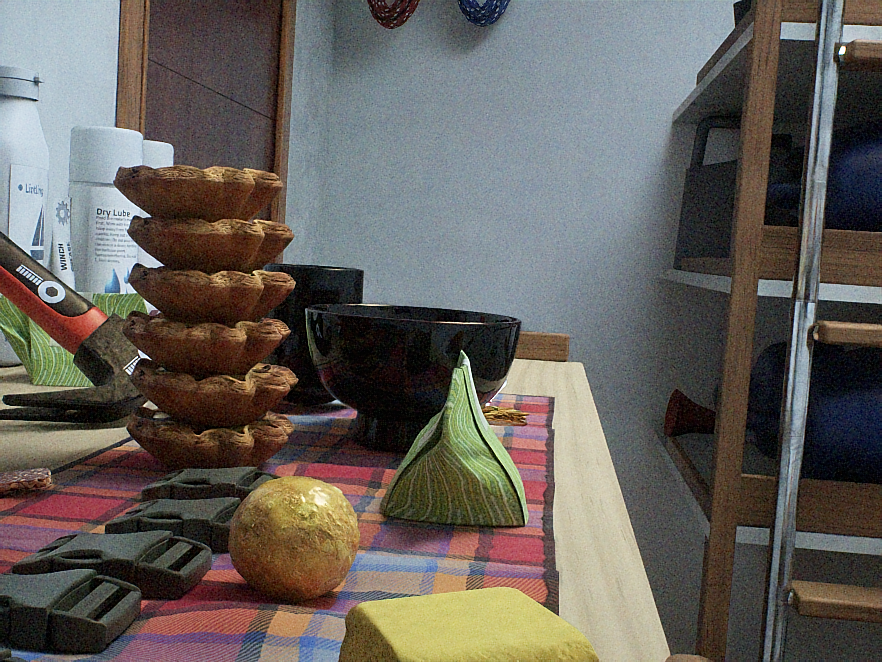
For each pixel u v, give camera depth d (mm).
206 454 459
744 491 1175
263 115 1765
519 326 562
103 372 589
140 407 494
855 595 1117
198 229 457
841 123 1744
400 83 2169
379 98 2196
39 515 395
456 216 2115
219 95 1524
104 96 1133
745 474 1176
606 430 1966
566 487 507
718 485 1174
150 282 462
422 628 230
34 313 590
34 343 724
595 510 464
